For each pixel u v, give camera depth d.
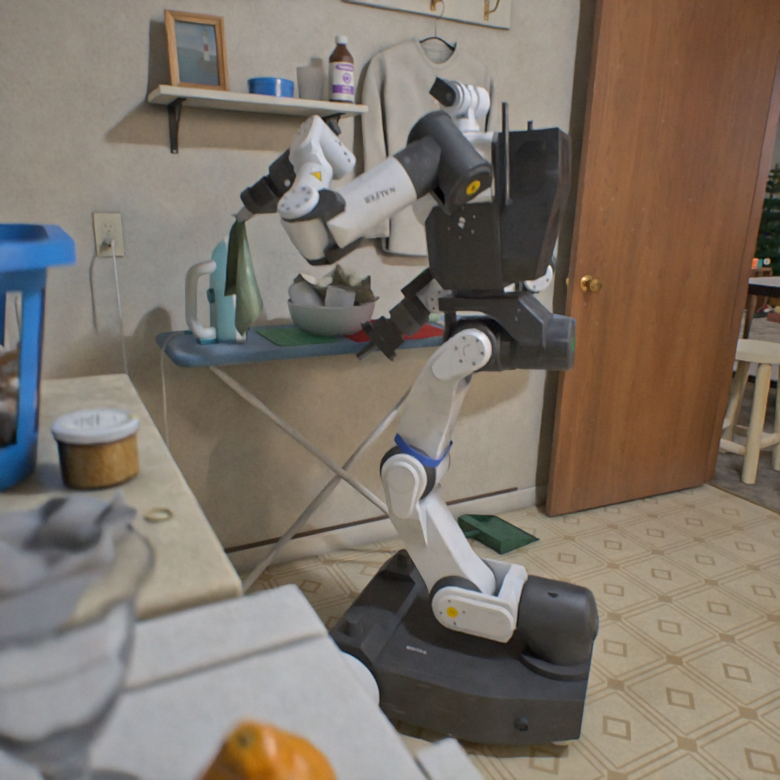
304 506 2.319
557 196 1.293
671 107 2.396
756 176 2.715
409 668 1.562
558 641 1.536
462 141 1.156
